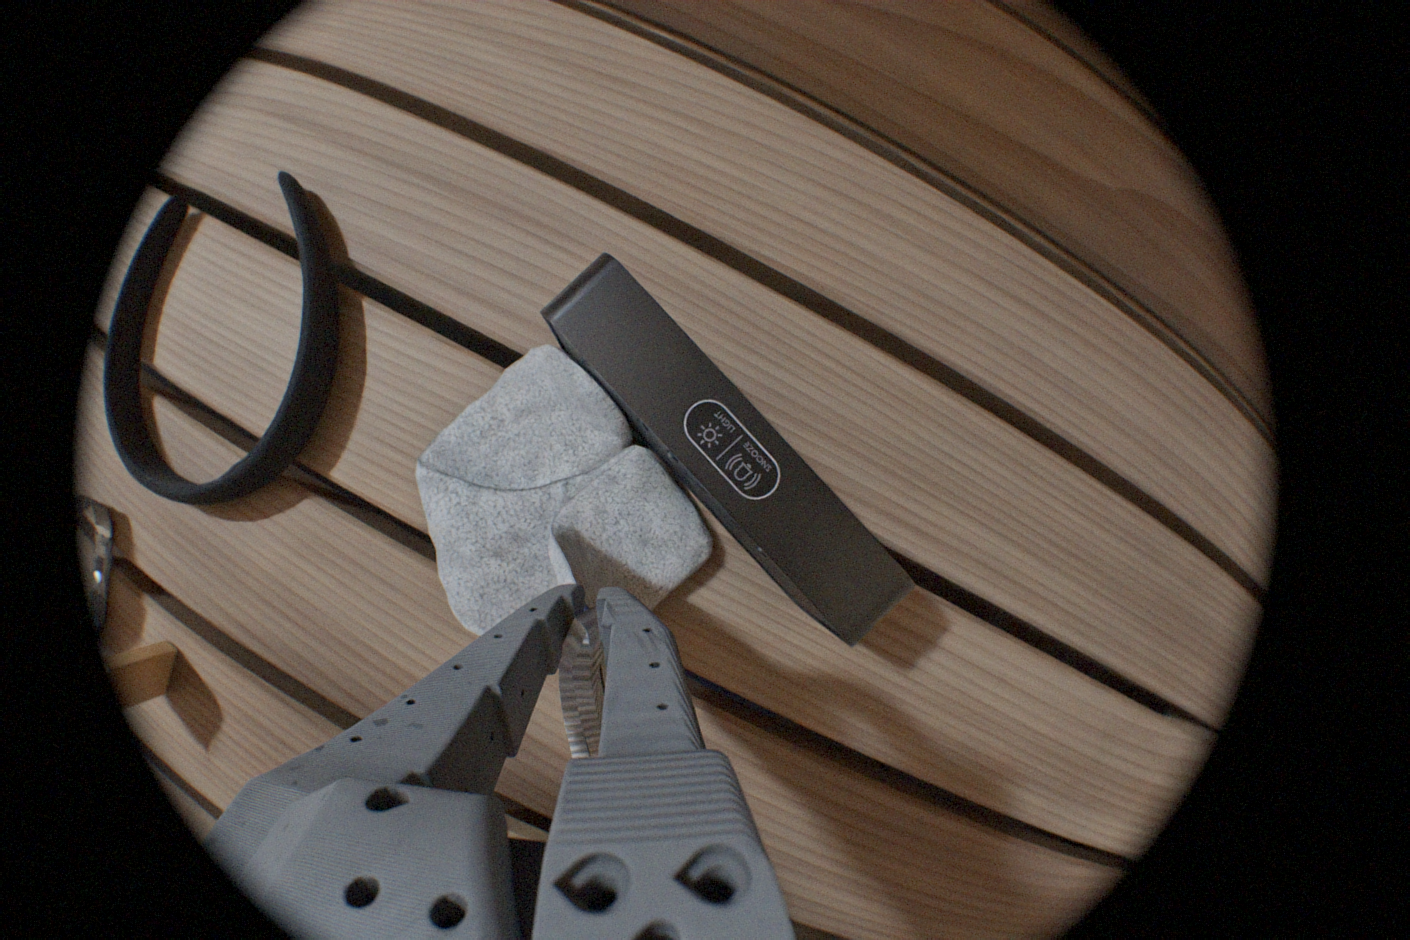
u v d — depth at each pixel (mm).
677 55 251
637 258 245
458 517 211
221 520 230
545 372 222
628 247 245
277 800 53
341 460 234
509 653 90
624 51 249
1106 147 194
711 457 170
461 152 243
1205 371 276
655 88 249
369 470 235
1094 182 215
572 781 52
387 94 255
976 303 254
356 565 233
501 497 215
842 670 243
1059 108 191
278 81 239
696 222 249
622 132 247
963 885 242
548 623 101
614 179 247
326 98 240
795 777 239
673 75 250
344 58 241
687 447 169
